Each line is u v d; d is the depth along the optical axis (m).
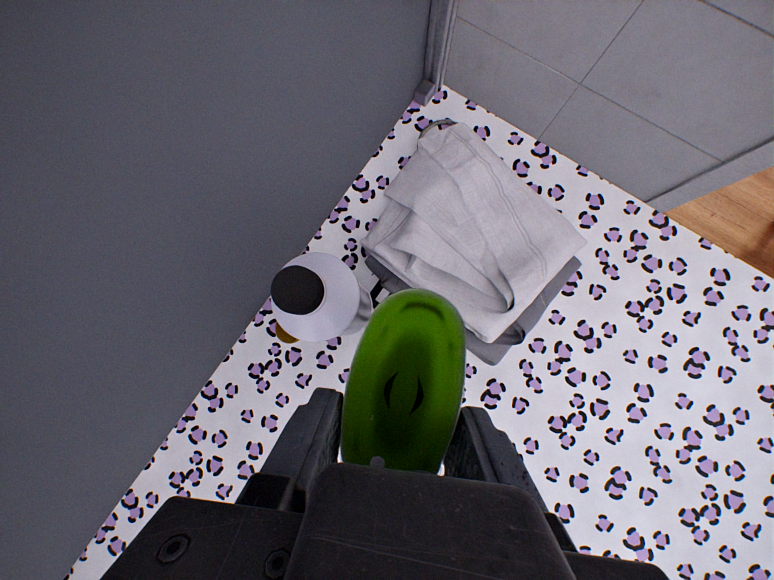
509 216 0.302
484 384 0.326
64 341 0.162
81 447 0.227
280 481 0.066
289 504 0.063
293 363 0.342
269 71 0.169
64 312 0.152
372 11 0.211
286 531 0.051
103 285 0.162
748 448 0.302
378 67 0.259
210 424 0.342
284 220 0.278
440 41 0.294
